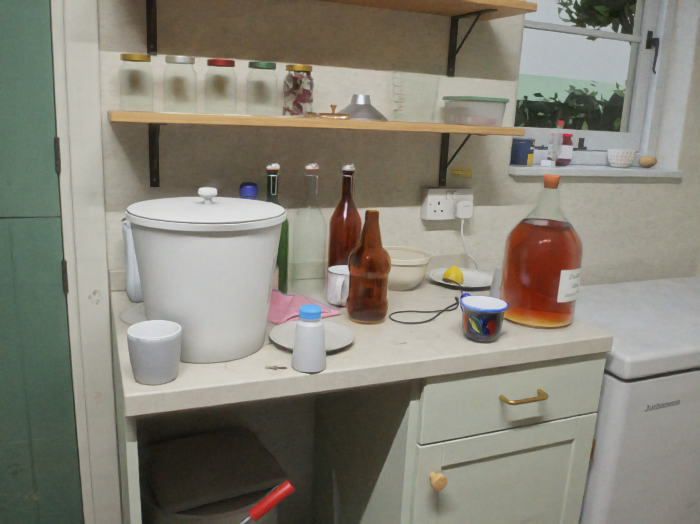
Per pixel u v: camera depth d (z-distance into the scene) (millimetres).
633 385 1372
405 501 1260
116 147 1411
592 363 1346
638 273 2151
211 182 1514
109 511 1593
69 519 1578
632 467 1442
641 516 1503
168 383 1003
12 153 1332
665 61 2099
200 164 1493
